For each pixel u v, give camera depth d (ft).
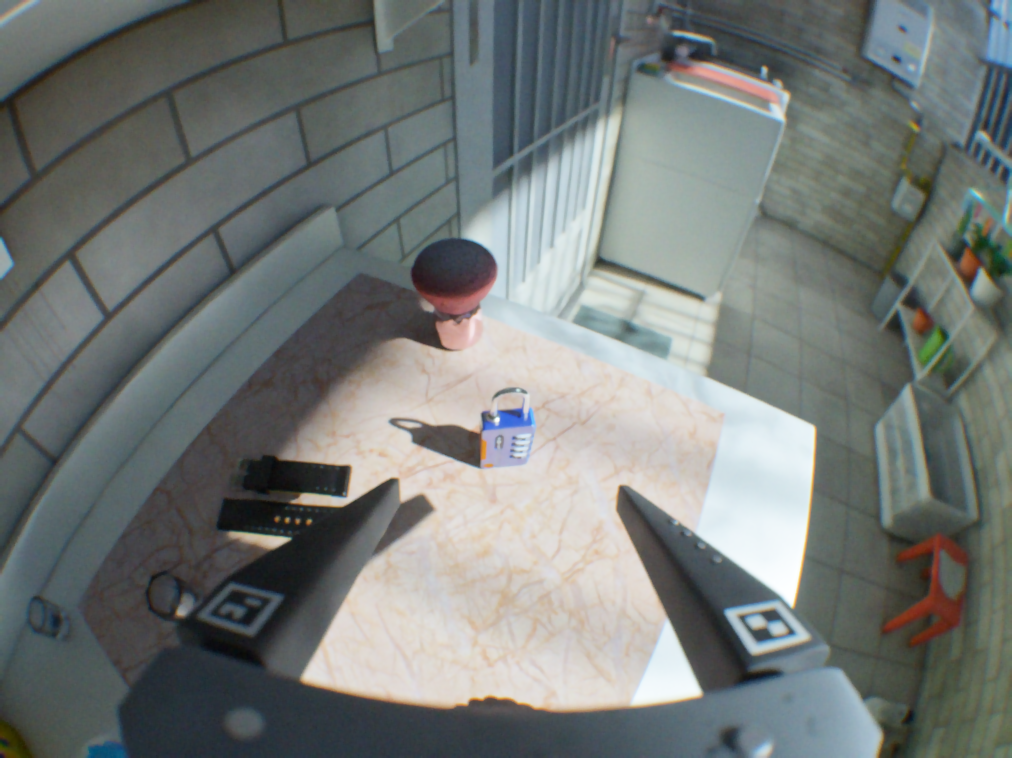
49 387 0.612
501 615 0.708
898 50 3.115
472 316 1.018
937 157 4.153
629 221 5.302
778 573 0.732
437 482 0.873
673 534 0.385
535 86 2.309
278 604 0.248
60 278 0.571
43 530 0.593
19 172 0.361
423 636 0.679
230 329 1.093
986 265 3.022
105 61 0.418
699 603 0.271
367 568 0.754
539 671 0.642
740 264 6.242
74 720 0.387
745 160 3.902
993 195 2.649
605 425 0.964
